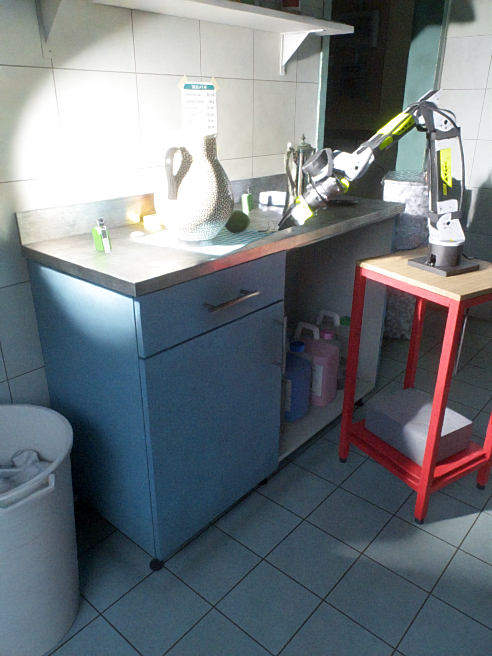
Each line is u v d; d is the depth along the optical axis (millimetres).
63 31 1249
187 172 1178
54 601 1176
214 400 1330
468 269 1459
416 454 1608
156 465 1226
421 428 1618
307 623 1283
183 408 1245
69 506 1169
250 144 1848
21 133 1237
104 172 1433
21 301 1349
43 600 1145
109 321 1146
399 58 2975
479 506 1659
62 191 1354
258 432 1532
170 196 1183
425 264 1477
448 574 1419
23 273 1333
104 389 1254
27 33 1189
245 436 1485
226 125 1735
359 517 1612
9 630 1121
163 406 1190
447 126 1318
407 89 2900
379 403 1752
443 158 1349
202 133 1259
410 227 2610
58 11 1228
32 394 1446
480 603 1338
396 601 1341
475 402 2238
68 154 1340
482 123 2796
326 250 2122
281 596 1352
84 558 1462
